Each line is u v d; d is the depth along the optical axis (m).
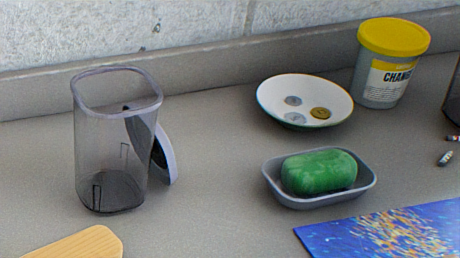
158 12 0.889
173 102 0.935
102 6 0.869
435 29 0.967
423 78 0.955
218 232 0.762
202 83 0.943
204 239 0.755
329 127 0.886
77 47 0.896
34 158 0.862
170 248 0.748
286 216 0.776
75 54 0.902
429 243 0.736
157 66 0.911
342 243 0.740
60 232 0.770
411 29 0.881
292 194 0.790
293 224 0.767
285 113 0.893
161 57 0.904
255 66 0.943
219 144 0.869
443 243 0.735
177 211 0.787
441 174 0.816
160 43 0.918
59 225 0.778
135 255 0.742
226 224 0.770
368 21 0.895
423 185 0.804
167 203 0.797
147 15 0.889
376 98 0.898
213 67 0.930
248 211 0.784
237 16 0.921
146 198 0.804
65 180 0.831
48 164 0.853
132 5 0.876
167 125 0.900
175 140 0.877
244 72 0.946
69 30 0.879
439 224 0.755
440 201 0.780
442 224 0.755
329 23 0.951
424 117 0.894
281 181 0.806
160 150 0.789
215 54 0.918
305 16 0.937
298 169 0.770
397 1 0.952
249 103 0.927
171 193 0.809
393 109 0.908
